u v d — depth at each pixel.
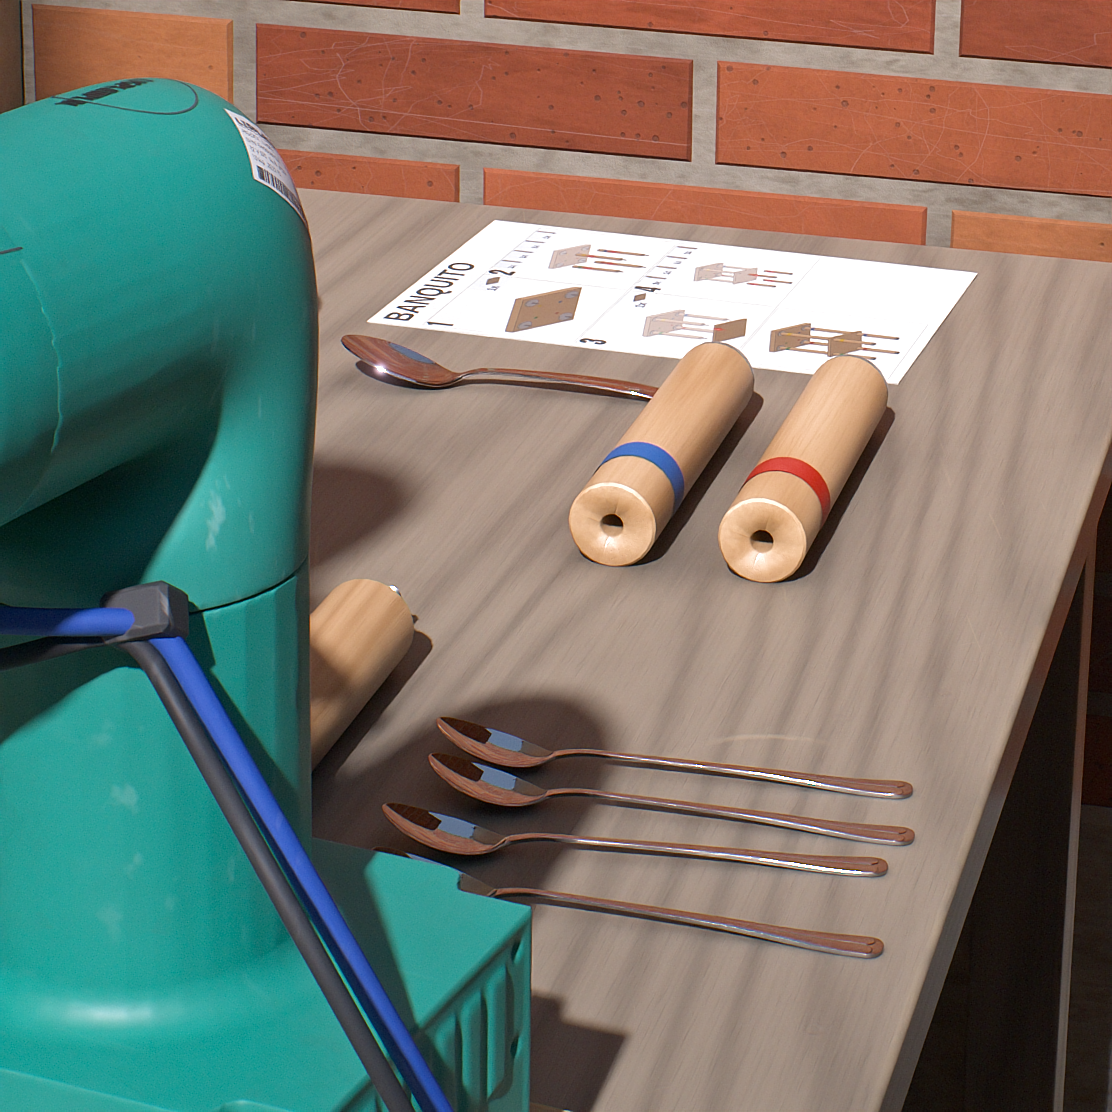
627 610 1.226
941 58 1.711
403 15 1.756
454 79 1.758
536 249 1.643
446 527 1.295
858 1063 0.931
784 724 1.138
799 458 1.291
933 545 1.298
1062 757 1.658
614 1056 0.929
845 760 1.114
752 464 1.374
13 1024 0.755
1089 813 1.798
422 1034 0.768
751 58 1.729
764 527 1.250
